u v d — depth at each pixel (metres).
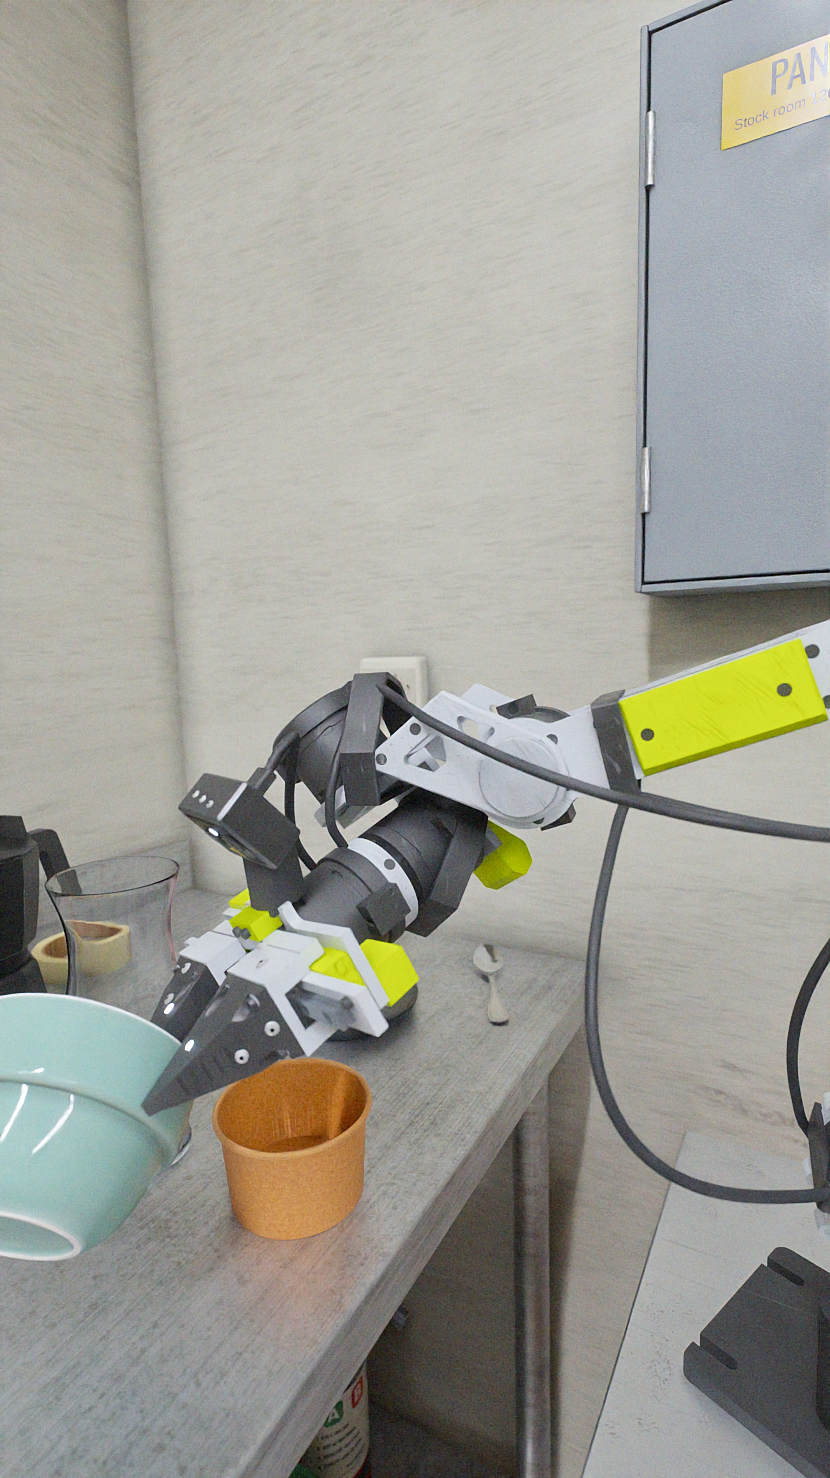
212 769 1.022
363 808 0.428
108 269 0.904
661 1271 0.504
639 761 0.356
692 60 0.541
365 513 0.845
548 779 0.334
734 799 0.692
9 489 0.808
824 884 0.665
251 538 0.932
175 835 1.036
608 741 0.356
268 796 0.978
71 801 0.891
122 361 0.927
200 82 0.873
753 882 0.694
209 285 0.909
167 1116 0.336
